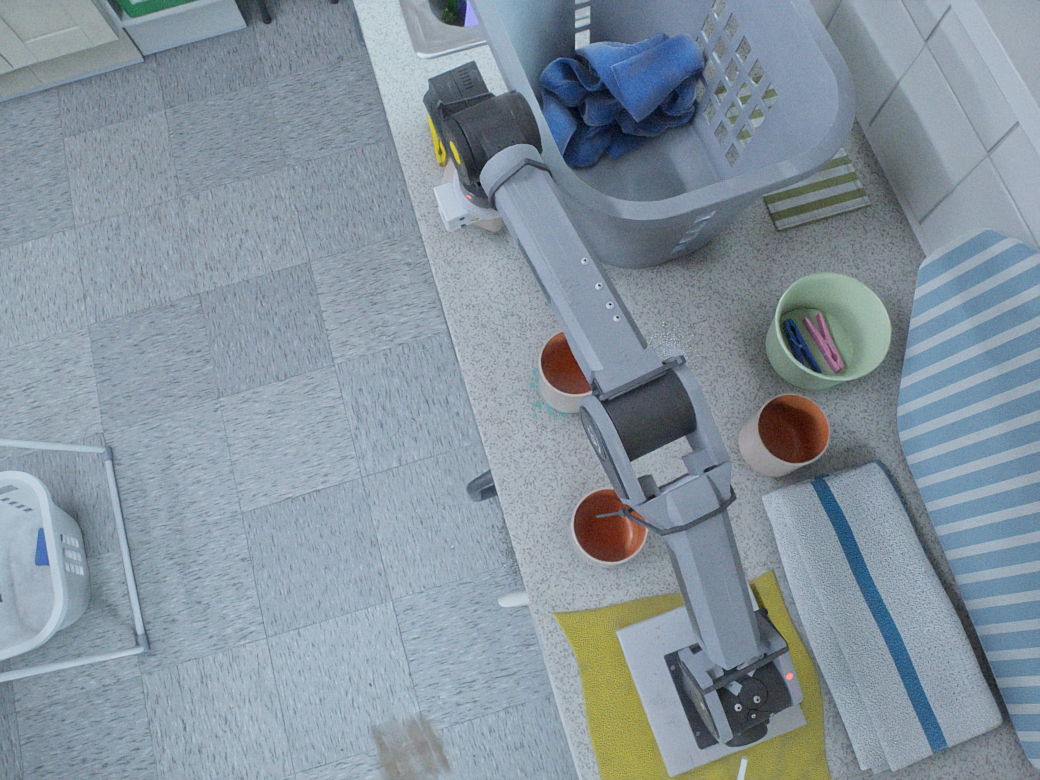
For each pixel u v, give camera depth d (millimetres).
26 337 1896
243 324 1889
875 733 746
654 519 533
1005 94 463
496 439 857
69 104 2088
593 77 909
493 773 1591
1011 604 740
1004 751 753
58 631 1694
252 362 1860
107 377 1860
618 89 879
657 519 528
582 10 1013
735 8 804
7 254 1963
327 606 1695
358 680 1650
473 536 1729
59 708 1648
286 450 1797
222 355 1867
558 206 581
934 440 795
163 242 1959
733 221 924
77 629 1695
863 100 946
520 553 821
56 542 1547
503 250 921
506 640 1665
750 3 779
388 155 2012
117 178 2017
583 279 561
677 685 759
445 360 1848
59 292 1928
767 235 918
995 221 785
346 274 1919
